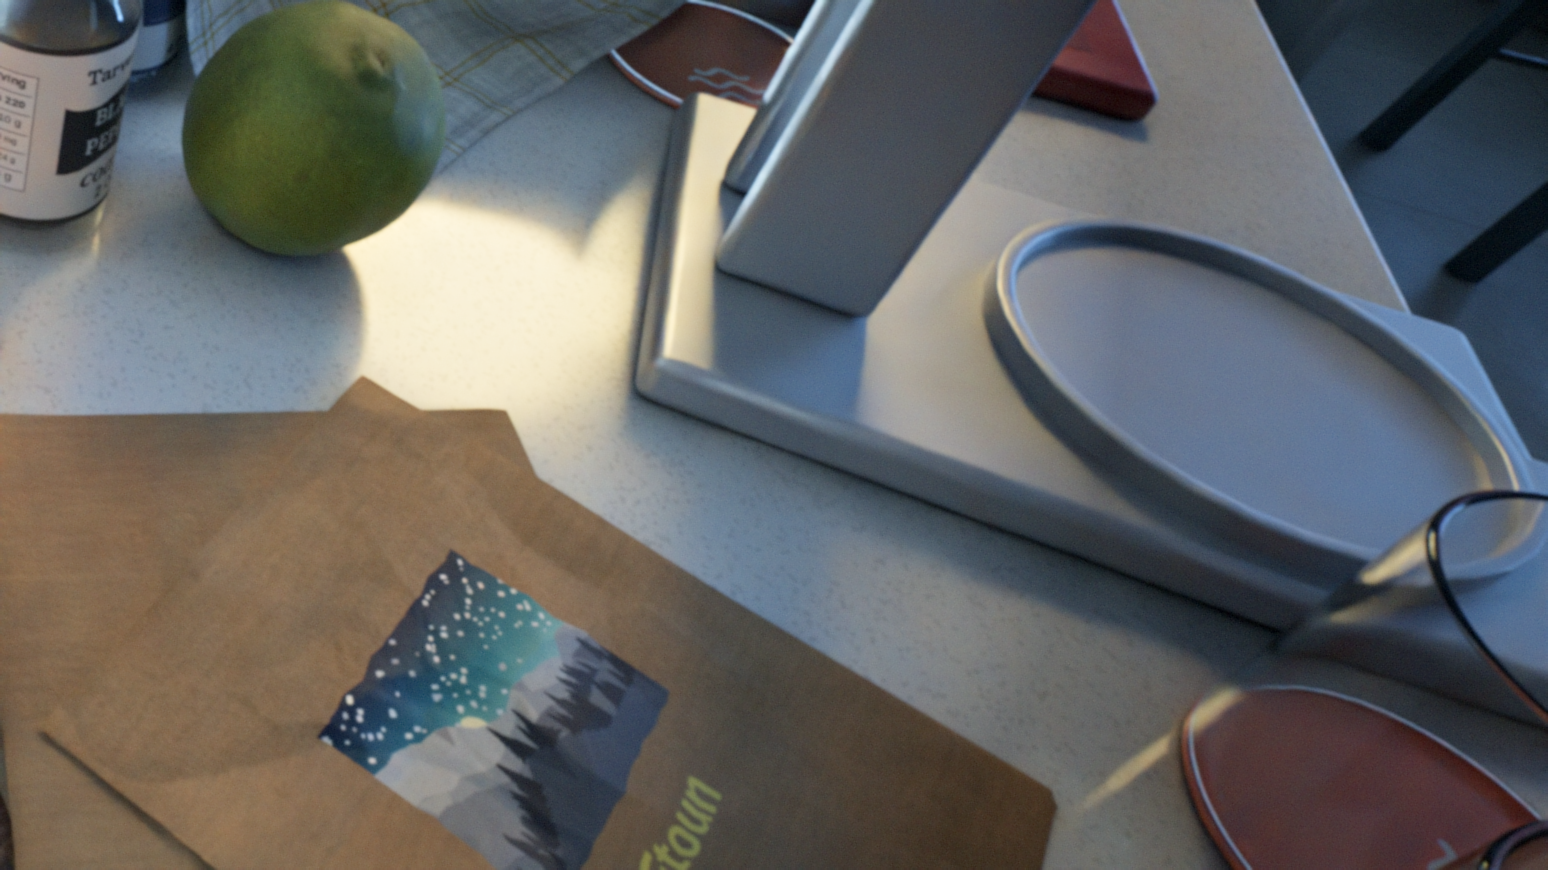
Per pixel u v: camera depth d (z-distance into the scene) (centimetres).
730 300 38.9
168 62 45.2
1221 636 34.0
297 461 34.3
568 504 34.3
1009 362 38.1
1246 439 36.6
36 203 37.9
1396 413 38.1
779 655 31.8
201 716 28.7
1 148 36.9
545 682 30.2
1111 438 35.4
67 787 27.2
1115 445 35.4
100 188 38.9
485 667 30.4
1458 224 221.5
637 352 39.2
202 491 33.4
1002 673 32.4
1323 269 46.4
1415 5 282.2
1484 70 263.8
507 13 46.5
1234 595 33.9
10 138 36.6
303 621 30.7
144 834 26.8
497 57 49.1
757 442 37.1
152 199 41.8
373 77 35.6
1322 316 41.1
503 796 28.1
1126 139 51.2
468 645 30.7
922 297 40.0
